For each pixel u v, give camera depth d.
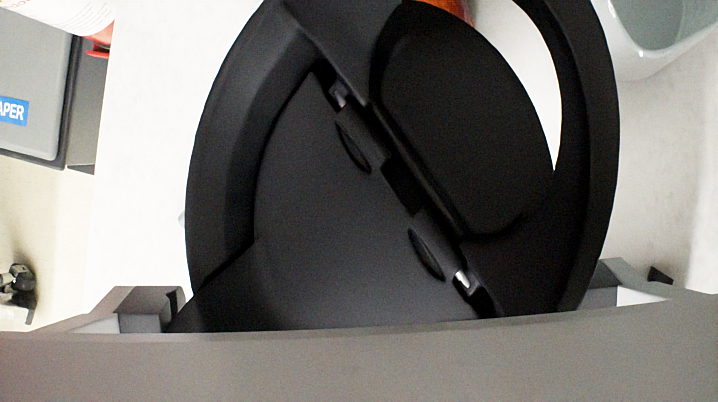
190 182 0.121
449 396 0.063
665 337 0.069
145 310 0.116
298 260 0.125
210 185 0.122
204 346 0.076
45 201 1.572
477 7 0.492
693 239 0.455
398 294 0.119
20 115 1.081
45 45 1.072
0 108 1.093
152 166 0.547
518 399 0.061
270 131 0.126
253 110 0.121
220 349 0.075
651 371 0.063
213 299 0.120
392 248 0.118
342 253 0.122
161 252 0.544
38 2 0.628
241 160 0.124
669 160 0.460
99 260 0.558
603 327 0.073
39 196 1.577
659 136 0.462
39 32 1.076
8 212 1.601
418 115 0.127
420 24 0.127
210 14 0.537
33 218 1.581
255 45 0.115
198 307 0.117
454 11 0.437
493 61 0.124
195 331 0.116
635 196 0.465
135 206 0.550
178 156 0.542
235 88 0.118
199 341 0.077
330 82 0.133
